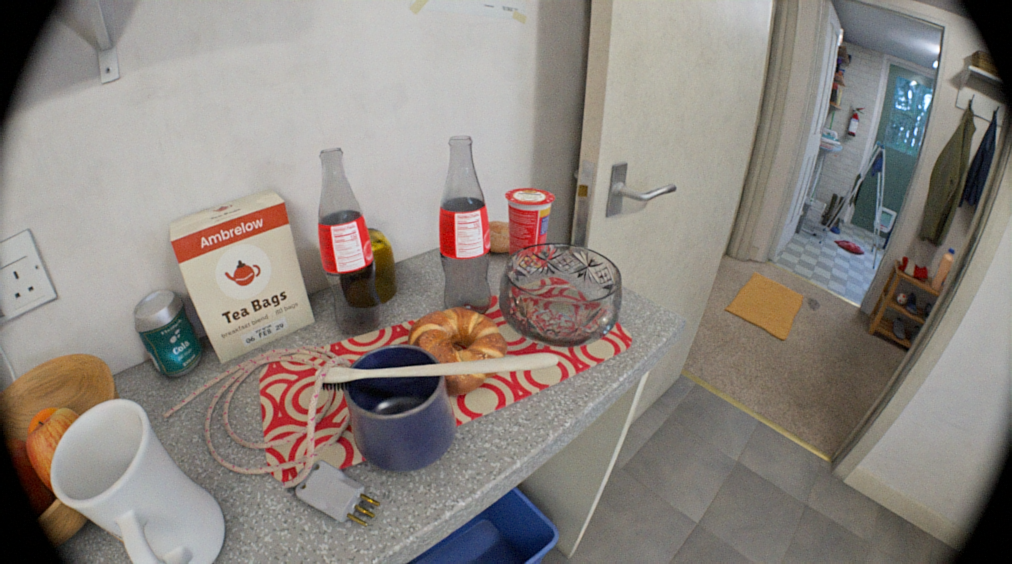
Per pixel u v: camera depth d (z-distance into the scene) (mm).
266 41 340
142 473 149
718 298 2179
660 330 467
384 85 466
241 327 385
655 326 474
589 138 591
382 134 496
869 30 2112
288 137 410
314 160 446
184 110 310
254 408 332
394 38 443
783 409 1423
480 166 636
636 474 1219
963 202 1320
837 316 2019
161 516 159
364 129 475
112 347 327
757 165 2272
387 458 269
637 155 659
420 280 550
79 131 229
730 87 821
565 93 696
